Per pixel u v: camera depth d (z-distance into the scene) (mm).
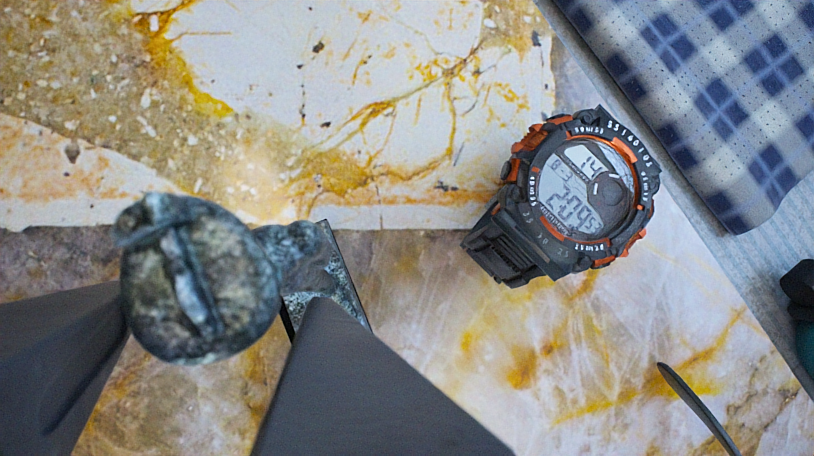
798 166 553
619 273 245
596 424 240
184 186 229
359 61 239
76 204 224
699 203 563
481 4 246
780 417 249
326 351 74
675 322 246
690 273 248
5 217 221
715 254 561
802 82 562
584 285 243
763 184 536
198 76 232
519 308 240
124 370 223
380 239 236
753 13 561
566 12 542
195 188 229
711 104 545
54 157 225
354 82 238
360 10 241
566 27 559
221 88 233
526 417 237
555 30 558
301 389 61
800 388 251
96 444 220
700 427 245
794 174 552
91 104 227
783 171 550
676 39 550
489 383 237
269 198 232
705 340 247
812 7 568
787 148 553
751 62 557
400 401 61
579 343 241
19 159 223
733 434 246
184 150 230
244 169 232
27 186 223
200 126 231
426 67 242
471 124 242
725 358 248
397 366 72
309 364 69
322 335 80
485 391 236
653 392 244
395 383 66
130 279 66
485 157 242
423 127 240
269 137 234
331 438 52
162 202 61
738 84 554
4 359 59
